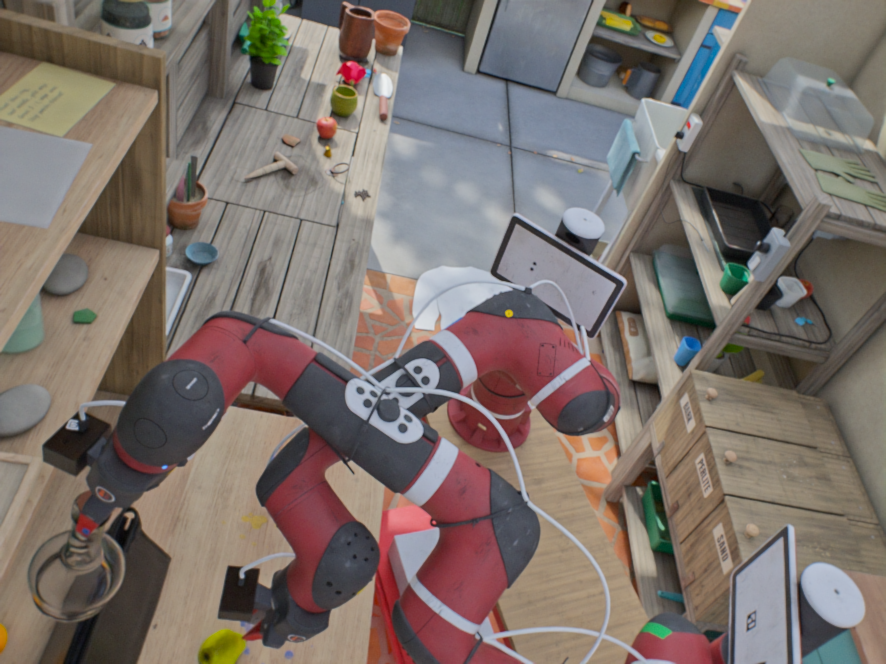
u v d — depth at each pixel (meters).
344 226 2.130
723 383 2.348
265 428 1.565
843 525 2.064
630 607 1.541
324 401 0.881
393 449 0.886
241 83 2.511
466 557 0.895
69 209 0.841
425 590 0.898
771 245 2.088
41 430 0.972
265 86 2.506
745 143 2.871
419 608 0.893
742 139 2.859
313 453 0.962
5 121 0.916
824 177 2.161
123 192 1.175
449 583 0.891
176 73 1.781
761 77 2.682
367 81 2.750
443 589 0.890
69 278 1.129
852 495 2.174
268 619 1.051
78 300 1.135
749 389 2.362
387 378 1.017
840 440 2.329
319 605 0.955
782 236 2.074
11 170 0.858
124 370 1.474
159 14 1.336
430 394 1.024
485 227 3.834
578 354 1.081
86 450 0.874
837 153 2.331
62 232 0.814
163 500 1.395
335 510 0.950
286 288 1.895
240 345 0.848
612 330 3.340
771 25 2.550
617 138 3.355
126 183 1.163
